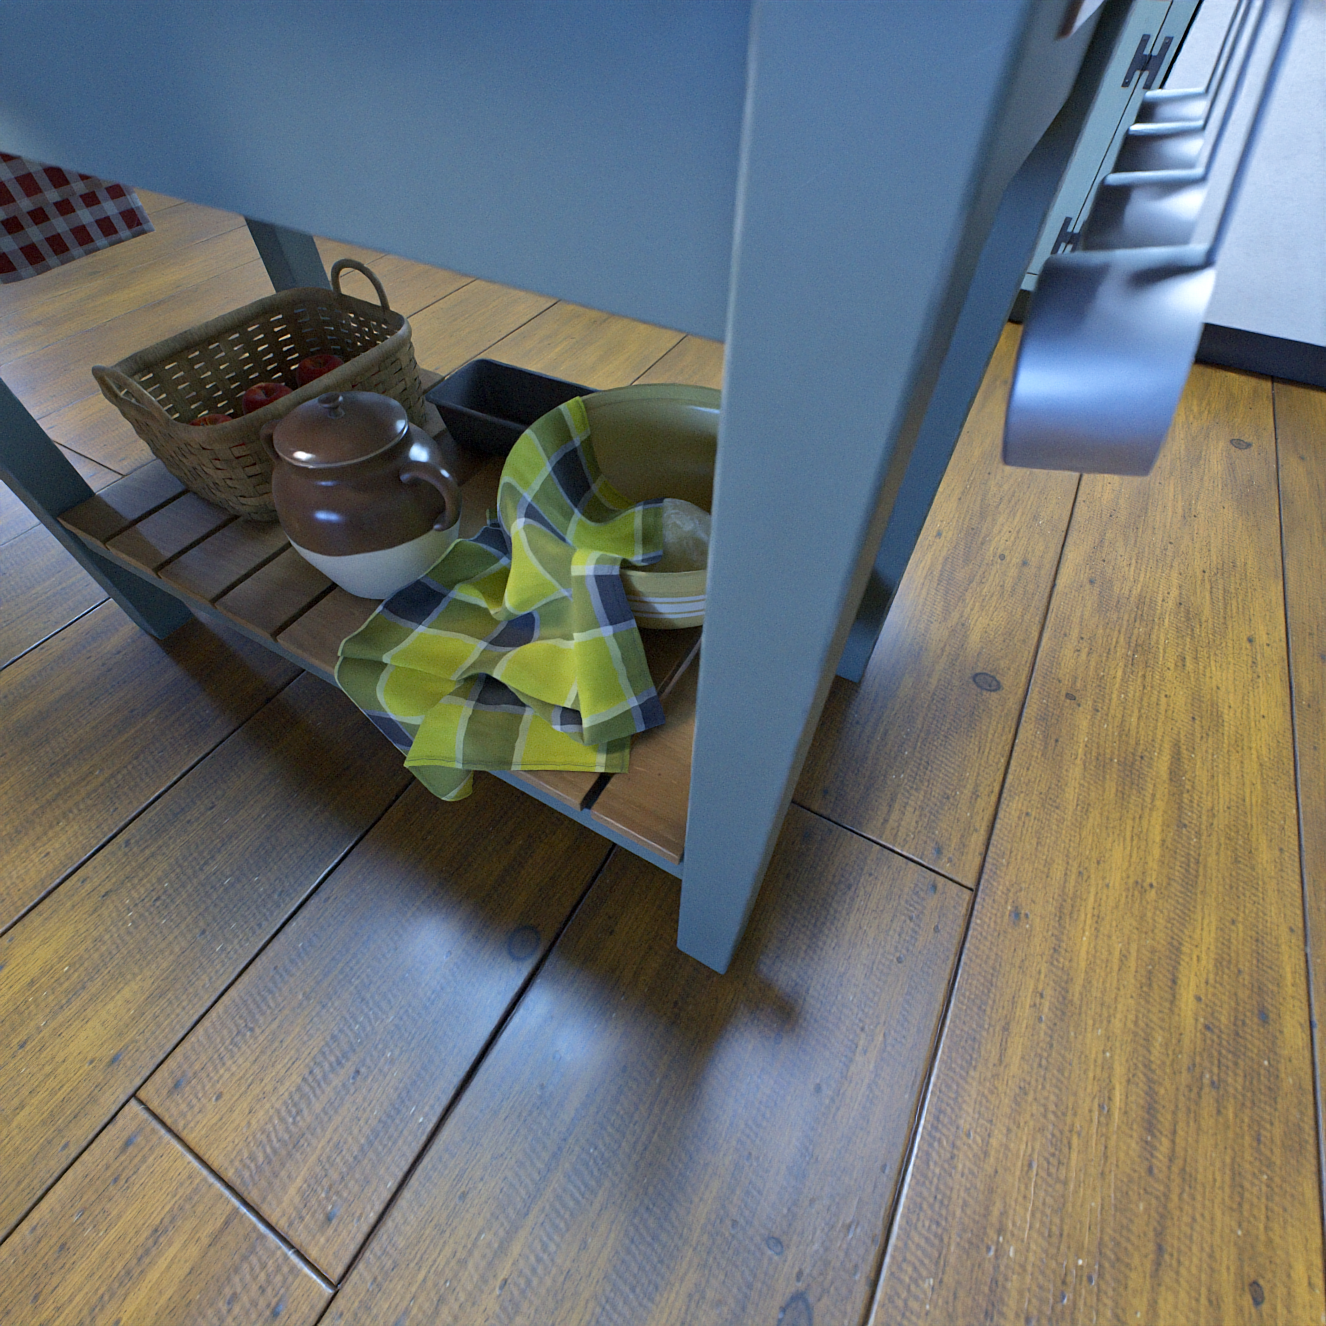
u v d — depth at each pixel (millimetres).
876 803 836
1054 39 160
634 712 601
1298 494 1242
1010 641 1008
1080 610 1049
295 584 743
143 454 1309
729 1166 605
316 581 746
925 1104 637
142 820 819
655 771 594
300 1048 663
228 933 734
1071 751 886
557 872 778
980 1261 565
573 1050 663
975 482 1261
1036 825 818
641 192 198
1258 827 818
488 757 601
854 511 220
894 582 796
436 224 243
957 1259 566
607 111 187
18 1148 612
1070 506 1216
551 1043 667
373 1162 606
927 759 876
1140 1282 557
